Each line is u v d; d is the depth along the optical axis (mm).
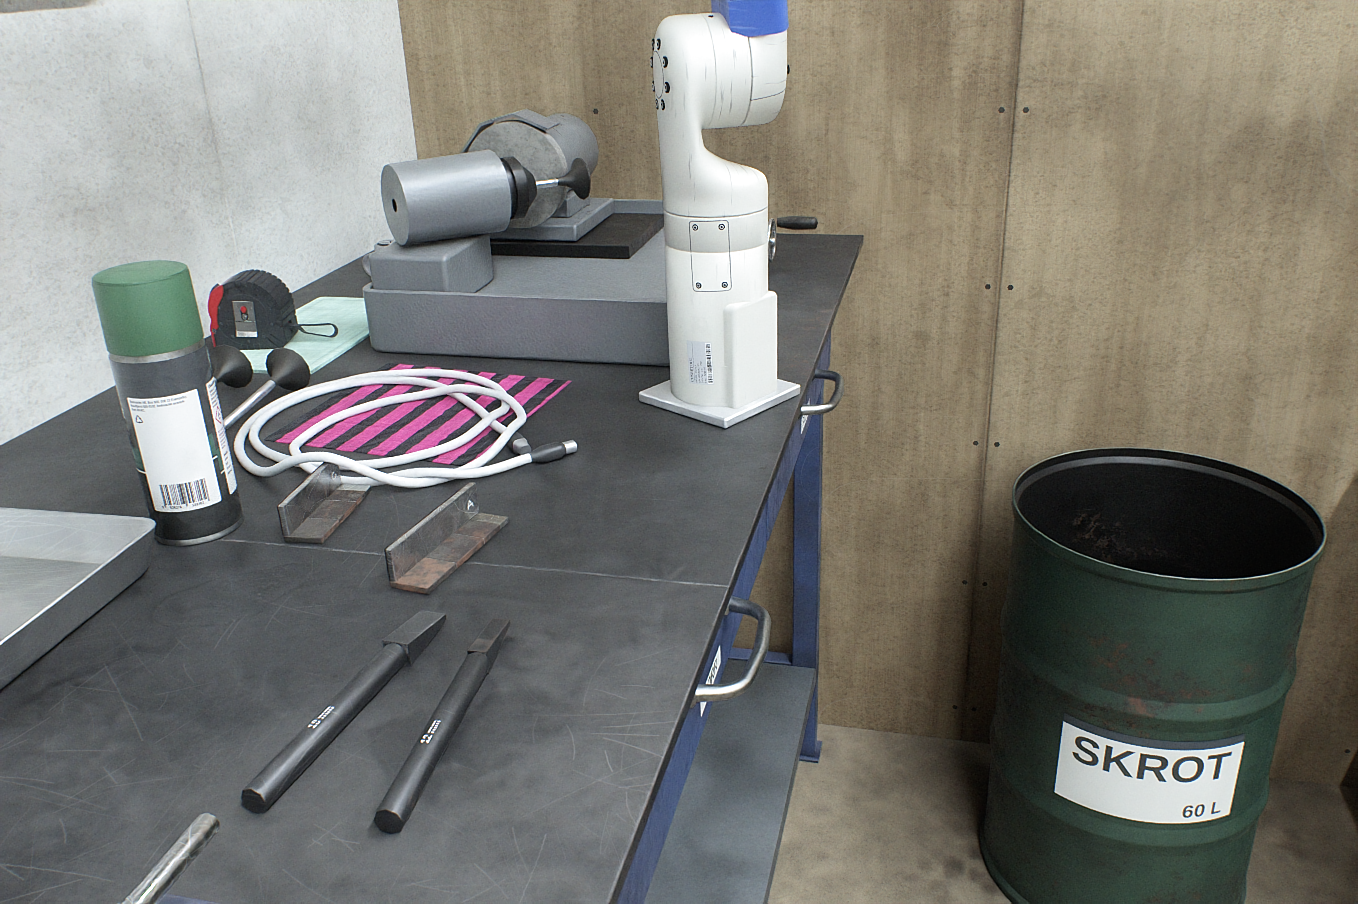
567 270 1345
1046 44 1514
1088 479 1667
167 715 650
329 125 1536
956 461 1783
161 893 334
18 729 642
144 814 574
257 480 939
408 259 1190
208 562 814
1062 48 1511
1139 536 1700
